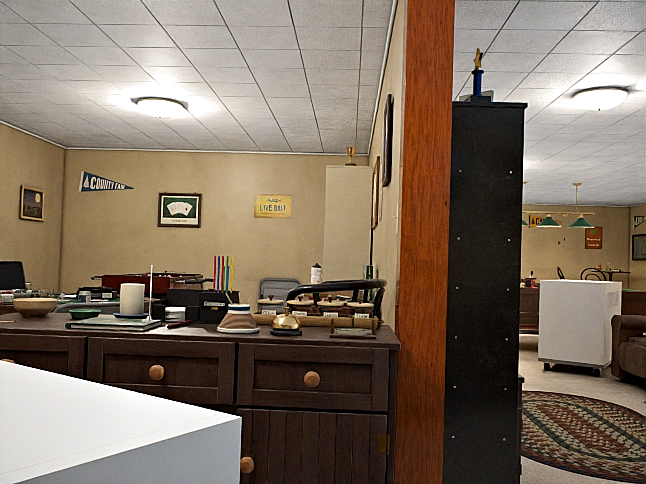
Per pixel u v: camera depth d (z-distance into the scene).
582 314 5.905
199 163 6.357
